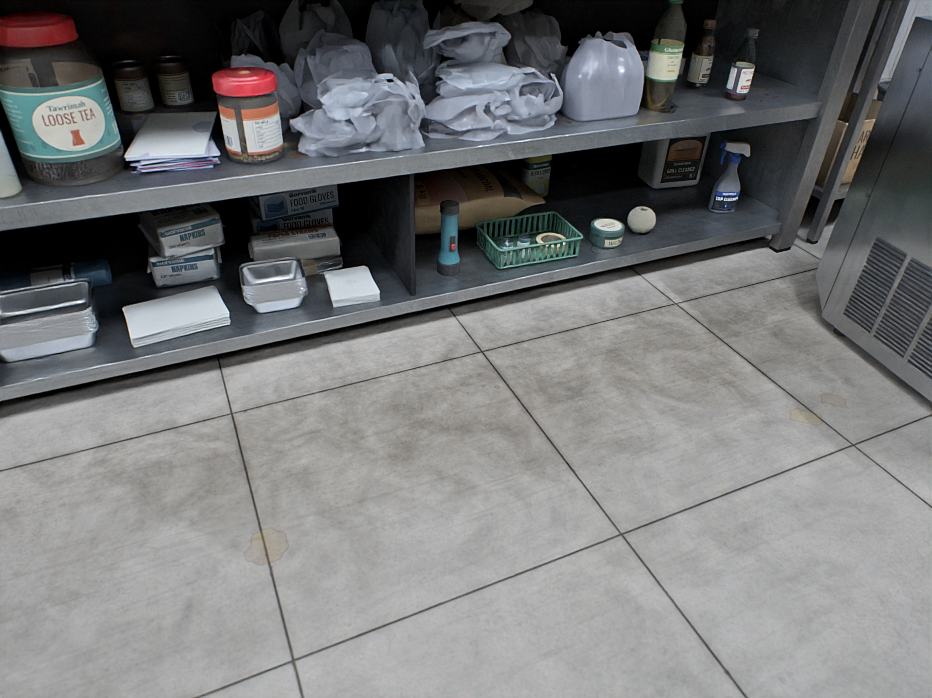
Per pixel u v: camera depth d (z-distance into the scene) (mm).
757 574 1173
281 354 1632
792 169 2083
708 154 2391
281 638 1049
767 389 1587
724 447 1425
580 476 1344
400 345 1678
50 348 1423
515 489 1311
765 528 1255
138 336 1459
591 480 1337
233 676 999
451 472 1341
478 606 1105
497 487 1314
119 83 1547
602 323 1788
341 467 1342
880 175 1561
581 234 1842
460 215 1870
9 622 1055
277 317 1583
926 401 1572
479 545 1202
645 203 2179
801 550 1218
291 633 1056
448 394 1533
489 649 1046
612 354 1678
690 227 2048
